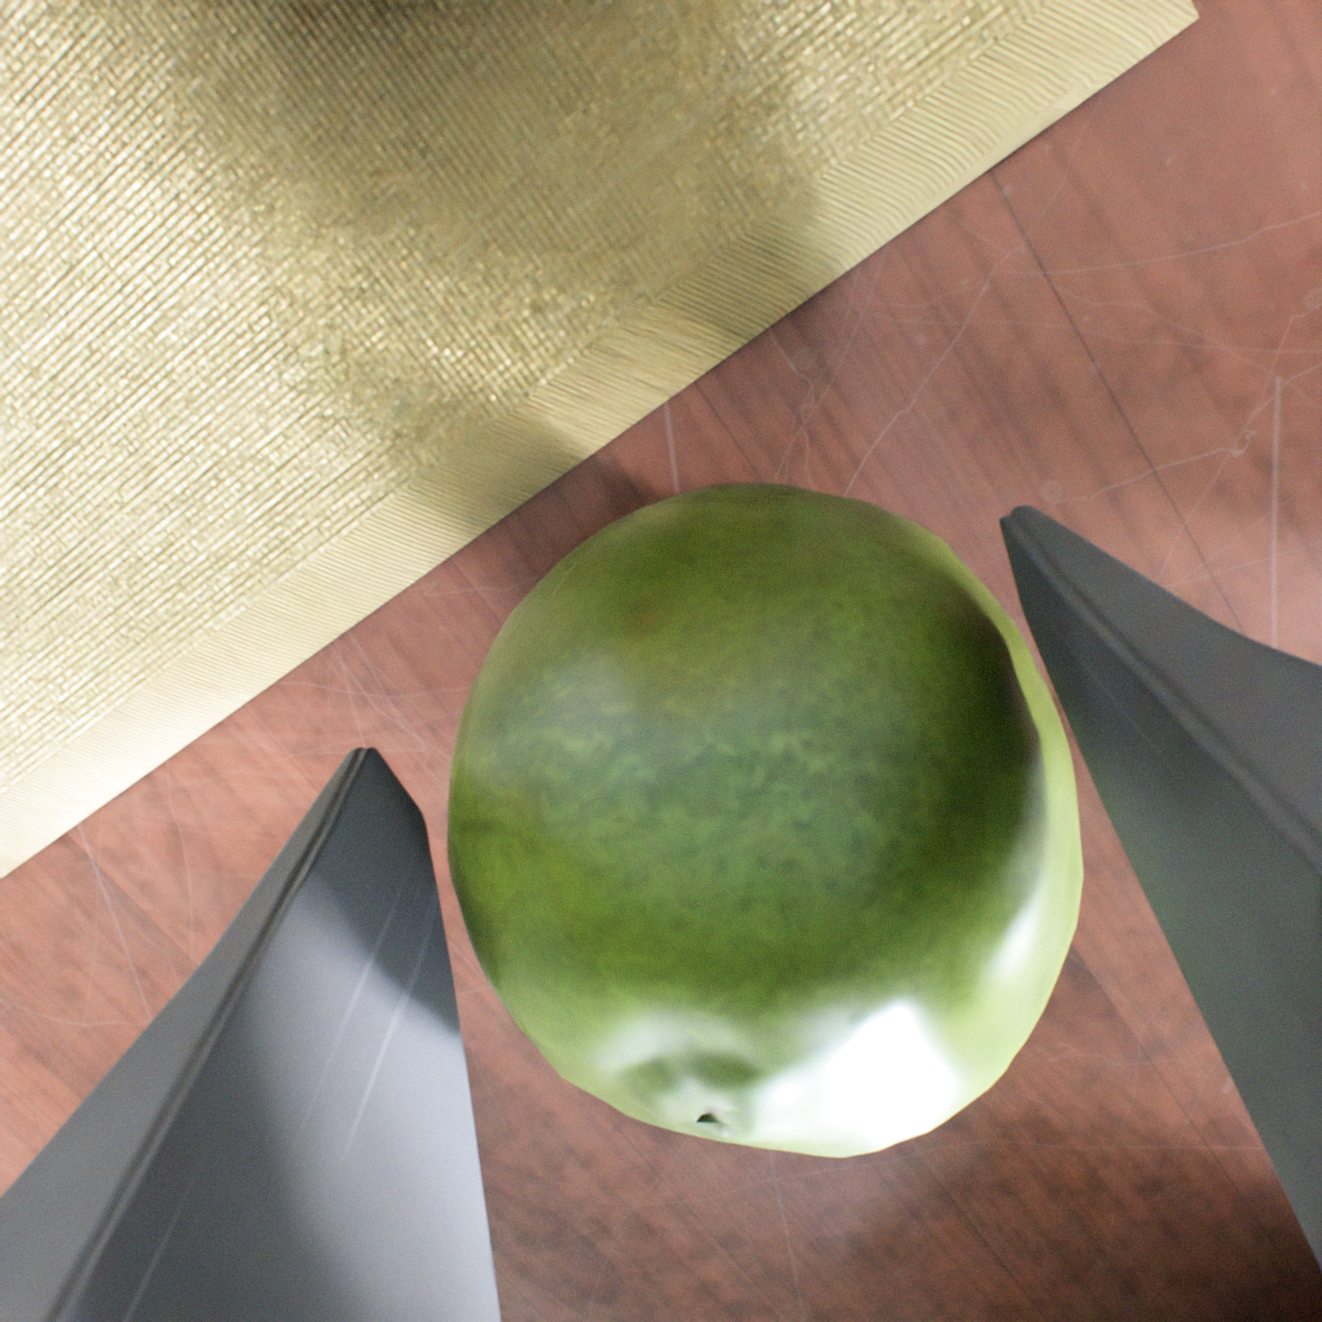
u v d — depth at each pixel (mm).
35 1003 181
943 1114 86
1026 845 81
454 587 144
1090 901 153
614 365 128
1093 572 71
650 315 125
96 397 136
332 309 129
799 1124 83
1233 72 113
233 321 130
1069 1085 167
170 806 163
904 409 129
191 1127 66
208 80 120
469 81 118
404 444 134
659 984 77
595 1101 178
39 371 135
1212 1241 176
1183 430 127
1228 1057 75
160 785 161
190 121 122
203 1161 66
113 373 134
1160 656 61
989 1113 170
